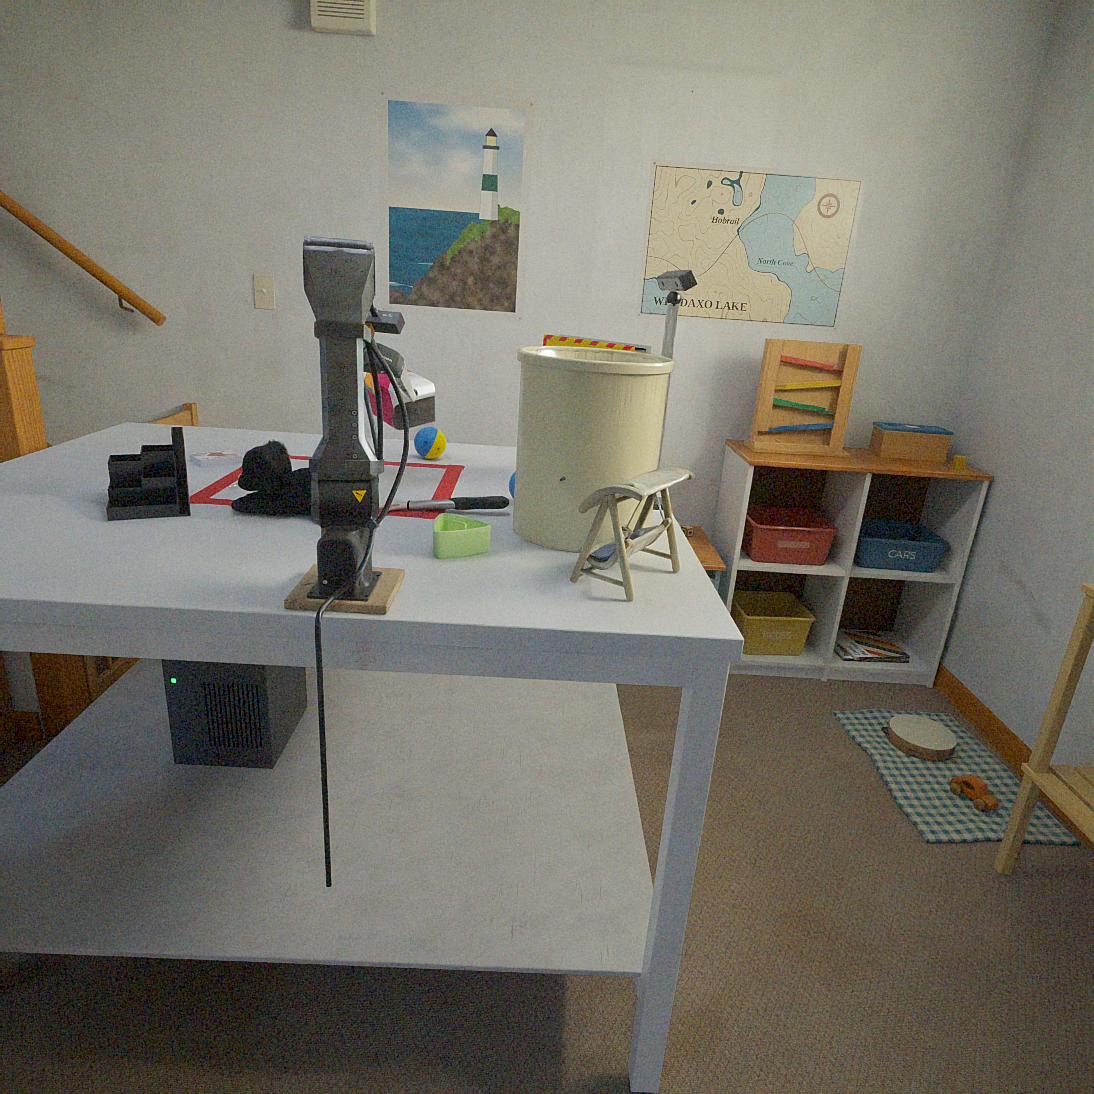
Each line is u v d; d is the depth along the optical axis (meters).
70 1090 1.194
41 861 1.338
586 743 1.800
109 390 2.650
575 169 2.414
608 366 1.095
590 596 1.035
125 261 2.504
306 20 2.273
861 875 1.767
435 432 1.719
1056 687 1.646
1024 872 1.814
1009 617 2.318
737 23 2.279
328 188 2.431
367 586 0.972
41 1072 1.217
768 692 2.565
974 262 2.515
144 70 2.316
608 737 1.830
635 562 1.178
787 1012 1.412
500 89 2.337
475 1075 1.260
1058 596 2.109
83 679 2.093
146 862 1.352
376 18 2.272
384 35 2.287
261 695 1.564
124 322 2.571
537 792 1.613
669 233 2.480
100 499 1.296
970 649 2.511
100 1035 1.282
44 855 1.351
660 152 2.399
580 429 1.135
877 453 2.583
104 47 2.295
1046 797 2.087
